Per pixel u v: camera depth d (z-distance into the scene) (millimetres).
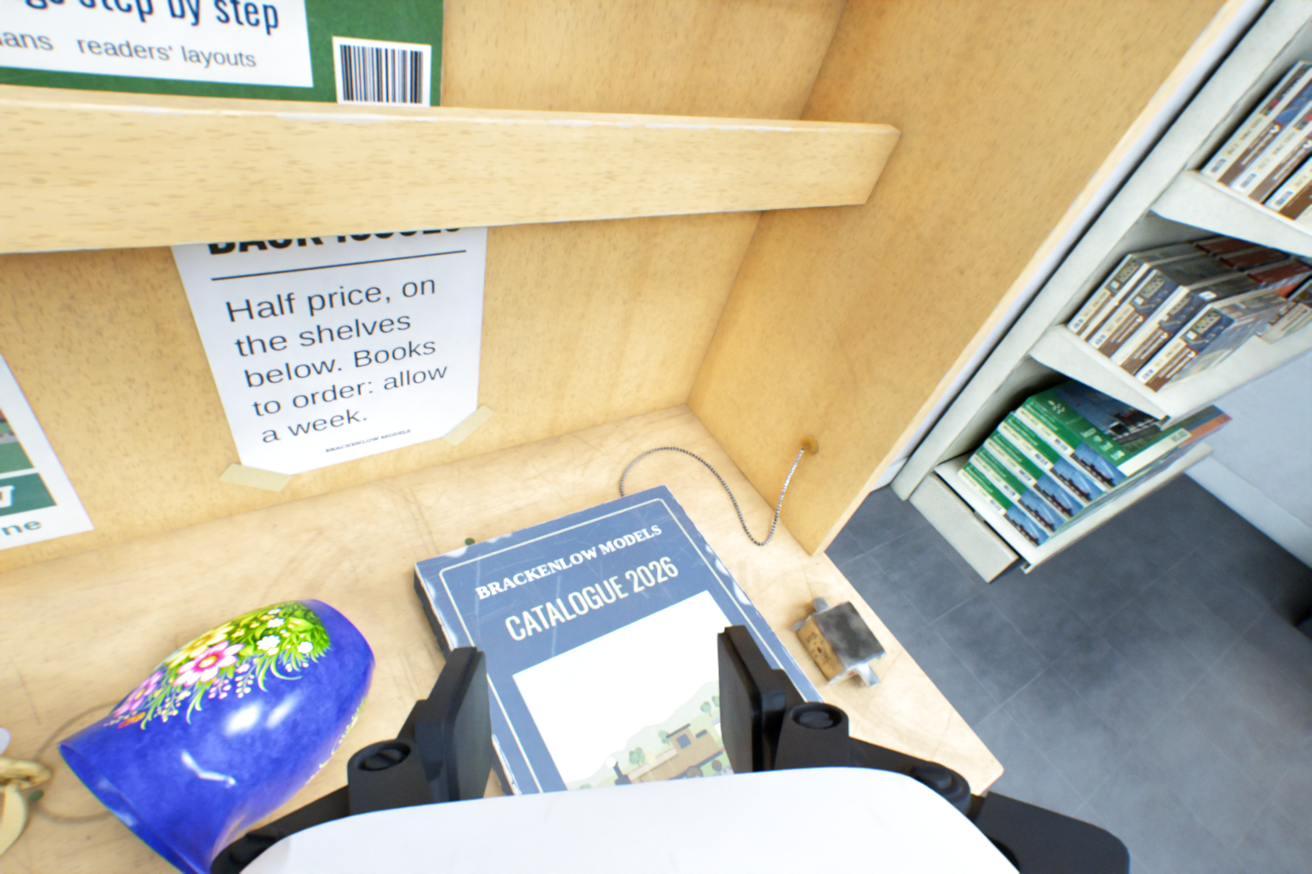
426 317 456
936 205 434
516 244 453
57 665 400
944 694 1472
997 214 403
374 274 412
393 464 545
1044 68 365
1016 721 1470
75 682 396
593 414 641
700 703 451
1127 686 1621
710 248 558
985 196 406
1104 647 1691
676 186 372
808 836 81
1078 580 1842
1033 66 369
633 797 92
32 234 234
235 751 313
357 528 513
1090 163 357
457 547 524
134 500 439
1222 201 1186
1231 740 1586
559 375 574
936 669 1513
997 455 1693
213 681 323
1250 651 1817
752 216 557
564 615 471
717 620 500
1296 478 2146
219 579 459
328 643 363
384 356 461
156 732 306
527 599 472
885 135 434
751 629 502
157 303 358
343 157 269
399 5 295
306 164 264
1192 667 1720
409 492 549
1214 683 1701
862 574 1657
